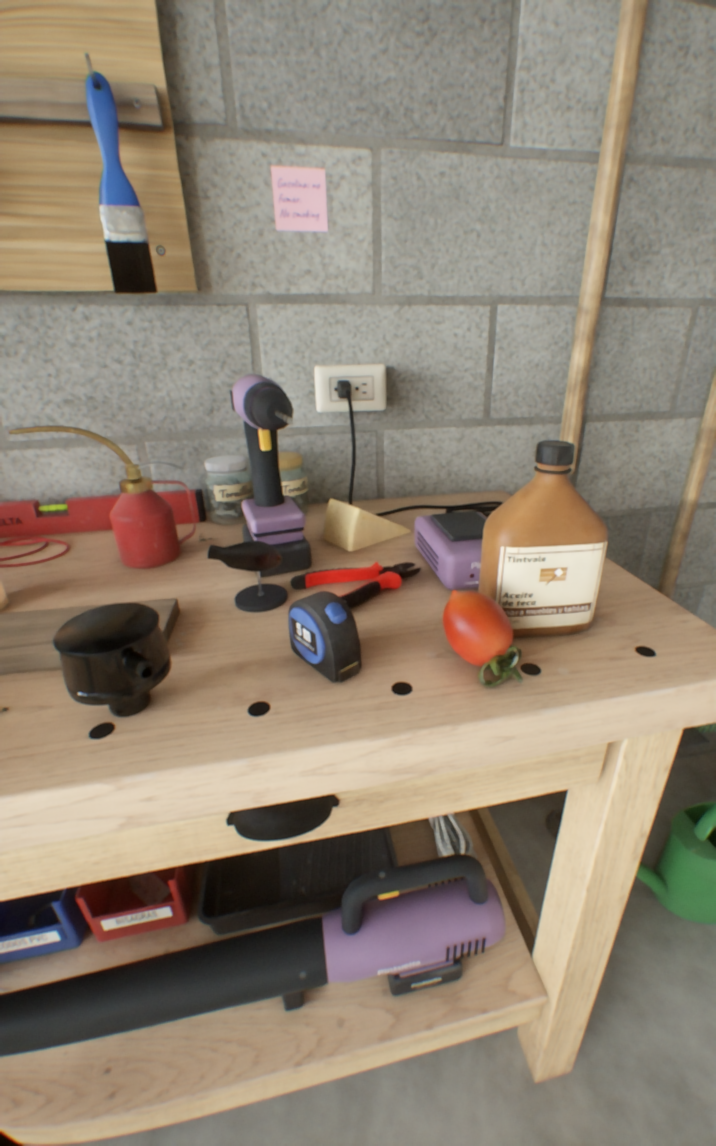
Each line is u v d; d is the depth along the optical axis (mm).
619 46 664
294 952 673
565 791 1368
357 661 436
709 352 946
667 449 1017
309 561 635
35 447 773
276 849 956
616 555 1101
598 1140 764
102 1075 661
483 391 886
